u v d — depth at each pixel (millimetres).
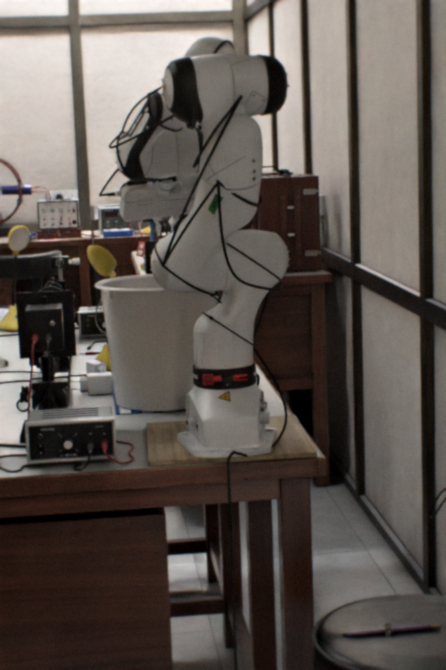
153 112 2359
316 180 5019
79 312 3619
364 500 4825
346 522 4689
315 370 5075
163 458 2238
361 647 2047
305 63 5615
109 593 2306
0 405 2780
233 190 2162
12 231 3735
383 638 2076
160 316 2600
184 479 2220
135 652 2329
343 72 4873
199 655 3554
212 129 2130
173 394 2643
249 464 2228
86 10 7517
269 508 2825
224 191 2164
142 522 2292
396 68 4042
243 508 4911
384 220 4324
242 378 2305
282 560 2294
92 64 7570
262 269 2293
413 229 3939
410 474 4151
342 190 5018
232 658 3525
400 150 4048
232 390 2294
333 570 4190
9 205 7650
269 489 2268
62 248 7133
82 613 2307
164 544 2303
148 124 2383
